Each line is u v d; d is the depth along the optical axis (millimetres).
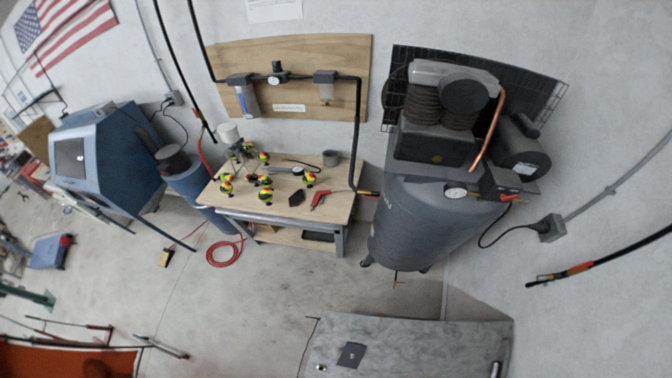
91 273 1558
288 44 702
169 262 1741
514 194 518
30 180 1728
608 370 193
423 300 1575
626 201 370
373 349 674
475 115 556
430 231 826
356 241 1931
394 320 749
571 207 607
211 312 1476
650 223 278
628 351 180
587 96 482
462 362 610
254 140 1306
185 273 1686
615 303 311
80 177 875
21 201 2245
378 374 603
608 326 293
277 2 521
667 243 214
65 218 2015
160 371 1046
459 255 1542
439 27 557
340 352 667
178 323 1377
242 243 1849
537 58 547
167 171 1112
